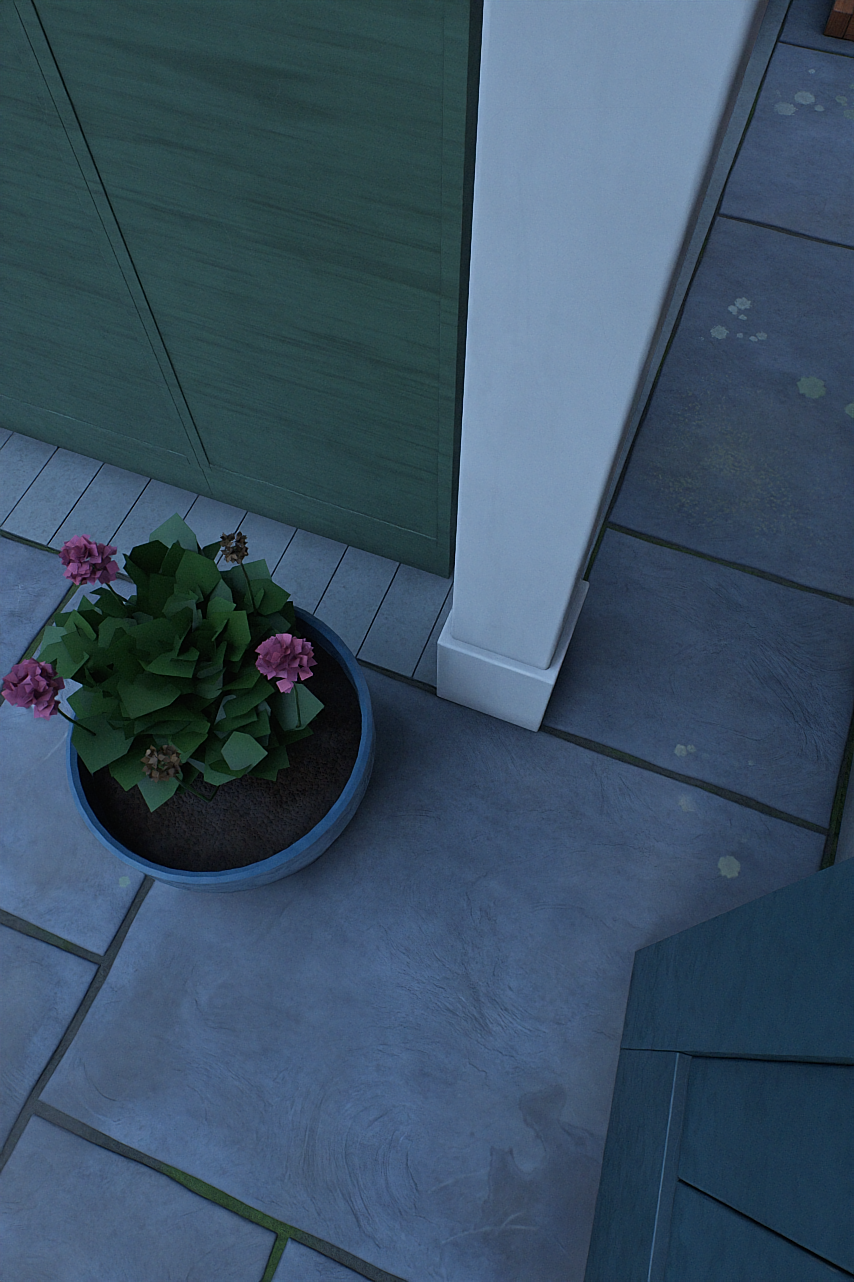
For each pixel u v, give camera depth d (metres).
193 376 1.007
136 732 0.717
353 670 0.845
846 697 1.122
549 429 0.604
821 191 1.569
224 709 0.738
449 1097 0.917
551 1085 0.921
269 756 0.781
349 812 0.810
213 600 0.744
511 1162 0.890
